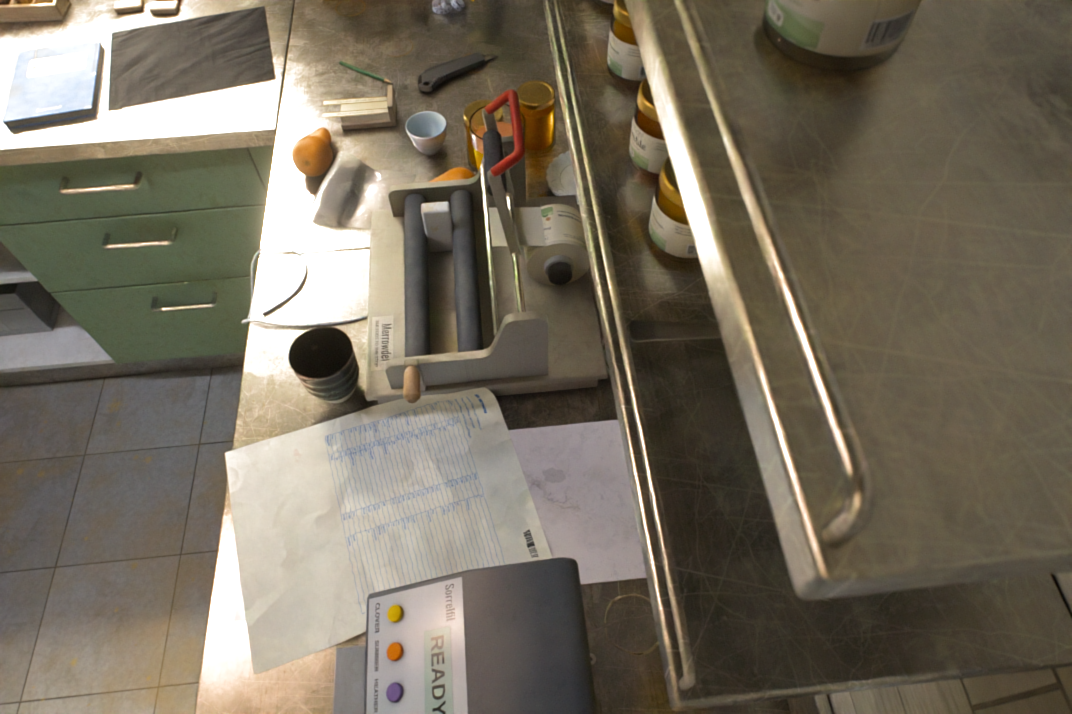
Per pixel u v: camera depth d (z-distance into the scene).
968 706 0.493
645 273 0.516
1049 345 0.206
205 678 0.819
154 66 1.423
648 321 0.472
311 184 1.245
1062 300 0.214
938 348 0.206
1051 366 0.202
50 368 1.935
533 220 0.990
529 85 1.220
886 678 0.371
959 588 0.395
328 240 1.175
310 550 0.895
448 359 0.916
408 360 0.877
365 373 1.037
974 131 0.255
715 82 0.232
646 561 0.414
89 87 1.365
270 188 1.240
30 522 1.819
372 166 1.267
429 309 0.990
